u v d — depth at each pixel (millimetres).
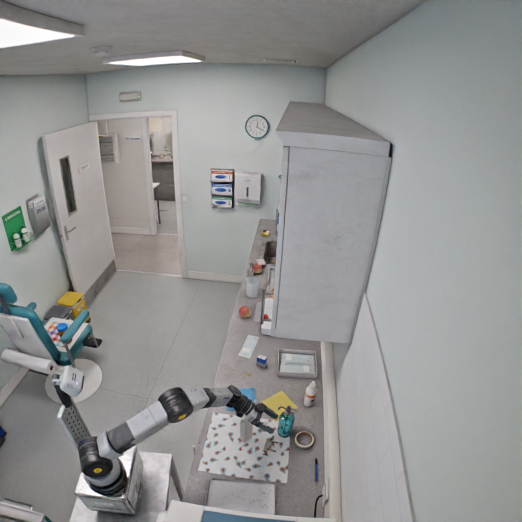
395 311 834
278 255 1146
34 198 2836
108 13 822
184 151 3630
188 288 4257
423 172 689
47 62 1780
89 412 2560
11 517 1101
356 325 1238
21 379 2764
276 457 1425
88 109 3468
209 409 1659
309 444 1466
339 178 986
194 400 1119
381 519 632
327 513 1005
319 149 950
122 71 3217
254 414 1331
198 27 1150
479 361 415
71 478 2020
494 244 405
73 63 2047
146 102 3382
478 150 446
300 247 1119
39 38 903
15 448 2148
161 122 6764
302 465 1387
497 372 366
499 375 360
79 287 3597
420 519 478
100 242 4030
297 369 1899
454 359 492
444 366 525
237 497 1245
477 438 379
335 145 937
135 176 5126
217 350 3320
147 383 2903
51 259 3221
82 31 934
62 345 2506
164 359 3178
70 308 3235
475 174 460
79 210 3468
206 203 3917
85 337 2636
